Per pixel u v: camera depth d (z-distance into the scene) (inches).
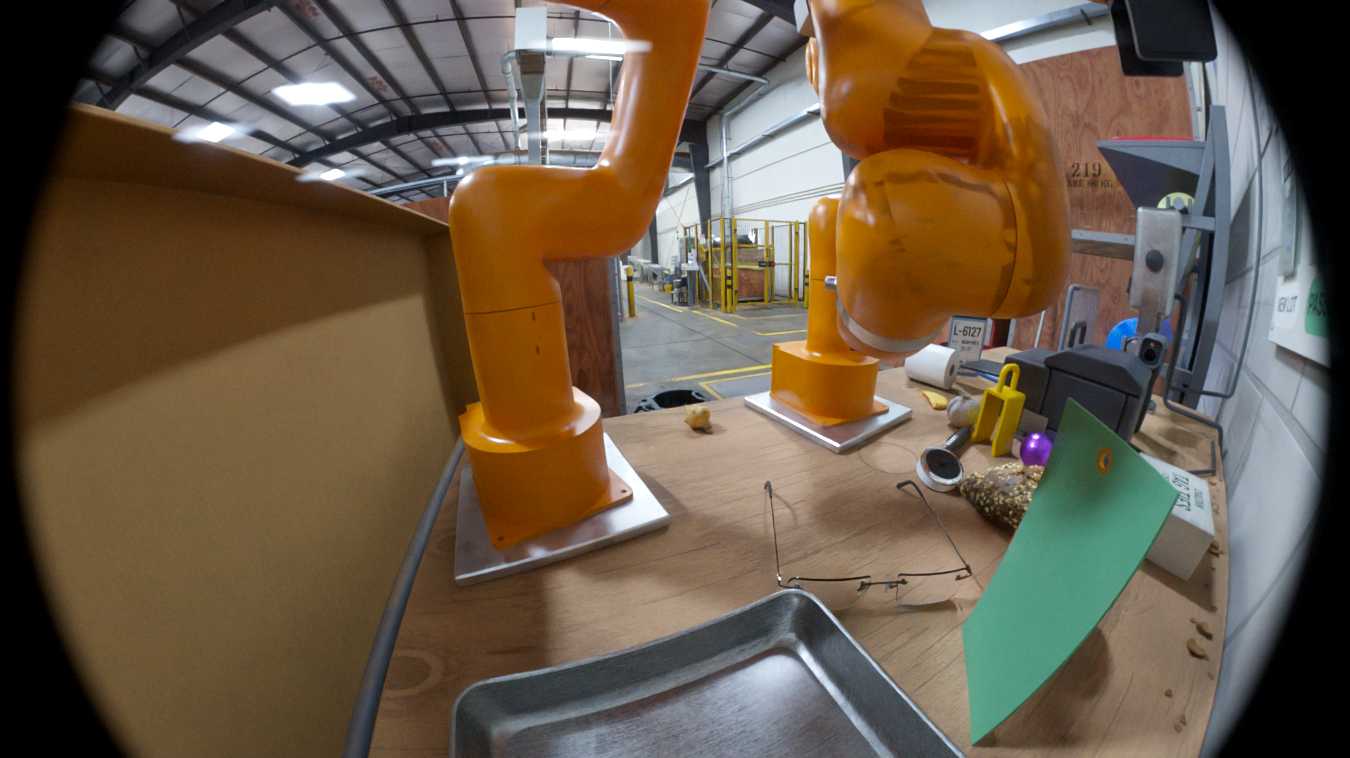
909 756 3.75
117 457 3.28
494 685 5.13
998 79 3.86
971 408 15.08
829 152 310.03
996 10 110.87
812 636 6.68
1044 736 3.07
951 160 4.61
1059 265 3.97
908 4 4.59
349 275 19.34
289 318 13.11
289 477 11.95
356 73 257.30
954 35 4.09
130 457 3.78
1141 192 22.66
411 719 4.83
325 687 9.44
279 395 12.07
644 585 9.14
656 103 8.98
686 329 233.94
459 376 40.88
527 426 10.37
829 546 9.94
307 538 12.22
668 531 11.24
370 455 20.36
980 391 20.39
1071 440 3.97
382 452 22.14
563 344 10.95
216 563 6.43
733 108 432.86
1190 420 11.05
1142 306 12.12
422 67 285.35
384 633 10.89
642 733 5.18
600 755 4.72
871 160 5.26
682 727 5.29
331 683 9.95
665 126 9.39
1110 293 47.45
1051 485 4.35
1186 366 28.55
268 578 8.86
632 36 7.91
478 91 362.70
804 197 363.02
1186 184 13.98
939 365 20.36
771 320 256.70
